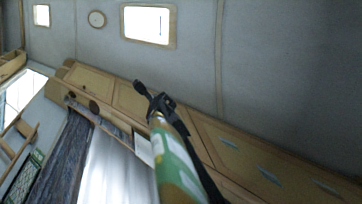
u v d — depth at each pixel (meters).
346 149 0.875
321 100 0.878
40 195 0.832
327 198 0.805
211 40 1.028
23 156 1.082
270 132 0.981
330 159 0.903
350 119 0.853
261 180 0.824
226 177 0.812
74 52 1.760
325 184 0.851
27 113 1.376
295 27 0.871
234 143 0.960
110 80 1.388
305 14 0.852
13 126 1.281
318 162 0.923
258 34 0.929
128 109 1.100
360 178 0.868
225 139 0.974
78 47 1.711
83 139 1.034
